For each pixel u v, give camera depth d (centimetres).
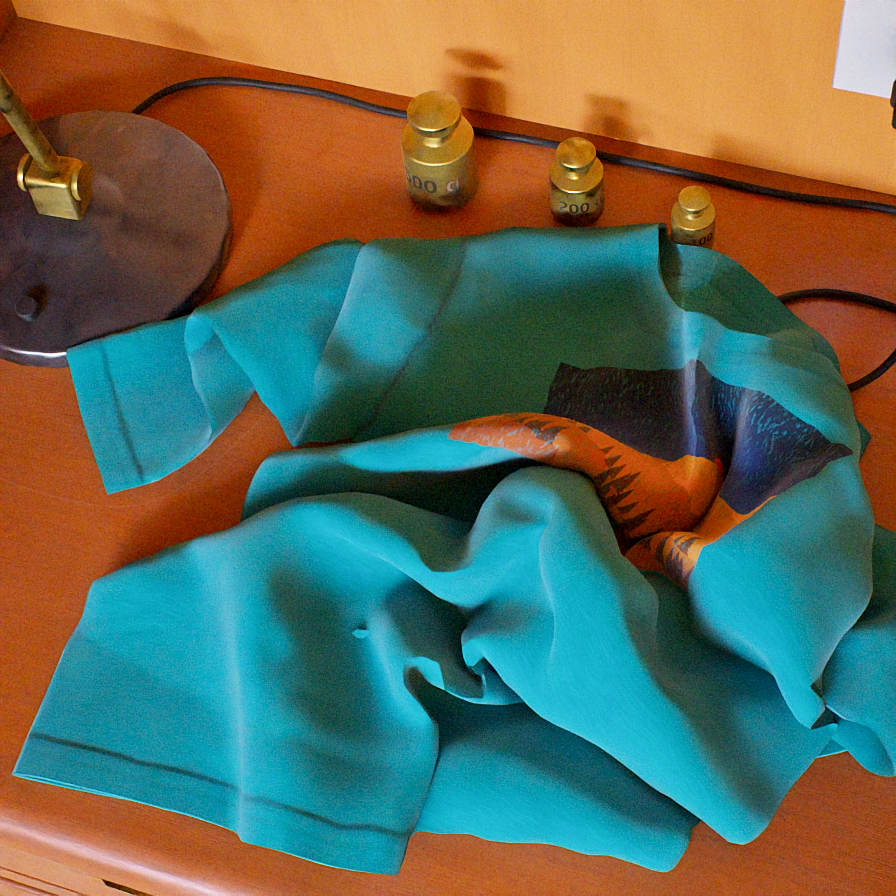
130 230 97.0
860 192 97.3
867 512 82.3
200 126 103.8
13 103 88.3
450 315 92.6
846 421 83.9
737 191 98.1
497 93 100.9
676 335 89.4
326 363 91.4
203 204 98.5
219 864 80.6
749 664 81.5
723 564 79.1
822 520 80.4
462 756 79.8
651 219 97.5
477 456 84.7
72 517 90.7
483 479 88.1
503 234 96.1
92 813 82.4
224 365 92.4
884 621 79.5
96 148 100.6
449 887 79.2
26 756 83.6
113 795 82.4
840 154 95.8
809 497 80.6
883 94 90.5
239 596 81.8
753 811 77.6
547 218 98.2
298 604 82.6
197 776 82.3
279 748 78.8
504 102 101.3
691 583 81.1
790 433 84.0
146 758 83.0
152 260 96.3
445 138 95.7
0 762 84.1
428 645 81.1
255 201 100.5
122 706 84.5
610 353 91.9
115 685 85.1
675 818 77.9
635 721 77.0
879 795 79.7
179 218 97.8
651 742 76.9
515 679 79.3
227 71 105.9
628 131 99.9
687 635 82.2
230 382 92.1
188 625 85.6
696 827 79.7
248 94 104.8
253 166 101.9
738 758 78.2
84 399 93.6
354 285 94.1
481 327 93.2
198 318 92.2
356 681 81.9
